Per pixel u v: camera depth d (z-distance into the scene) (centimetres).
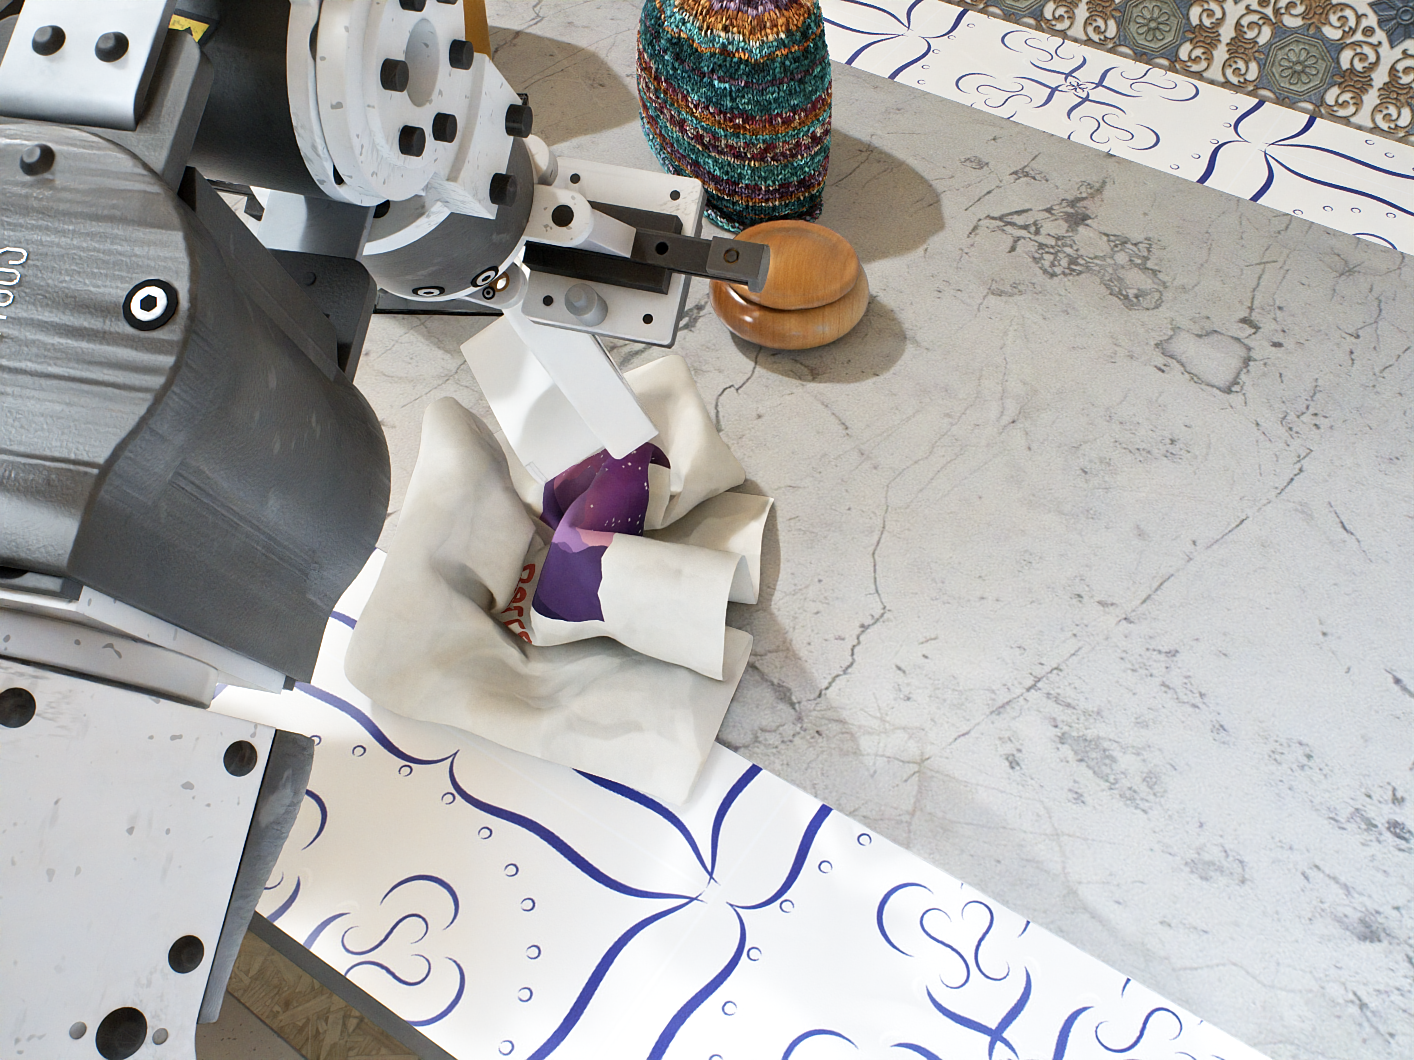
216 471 22.1
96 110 21.3
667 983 45.1
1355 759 50.8
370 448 27.2
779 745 51.1
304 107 23.9
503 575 52.6
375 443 27.6
